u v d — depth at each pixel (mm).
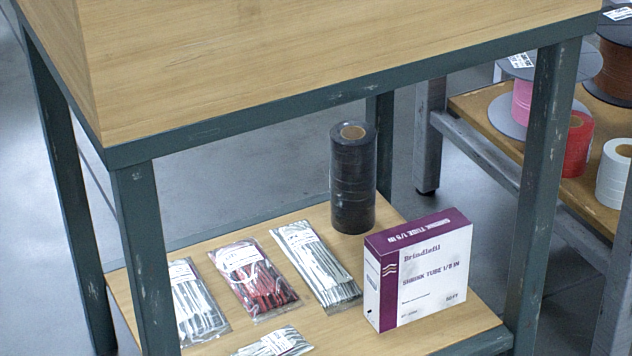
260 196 2053
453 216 1448
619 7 1925
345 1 971
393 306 1451
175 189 2080
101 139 923
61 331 1733
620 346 1577
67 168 1450
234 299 1540
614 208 1605
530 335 1475
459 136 1835
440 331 1472
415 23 1029
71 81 988
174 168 2145
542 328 1716
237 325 1491
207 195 2060
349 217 1641
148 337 1102
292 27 957
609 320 1553
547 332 1707
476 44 1088
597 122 1827
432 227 1427
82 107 972
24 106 2376
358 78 1032
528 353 1500
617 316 1530
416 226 1430
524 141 1772
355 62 1019
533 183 1300
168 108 939
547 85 1208
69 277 1852
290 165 2146
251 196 2054
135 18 872
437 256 1436
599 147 1758
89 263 1564
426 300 1480
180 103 943
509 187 1724
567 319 1733
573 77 1208
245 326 1489
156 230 1025
